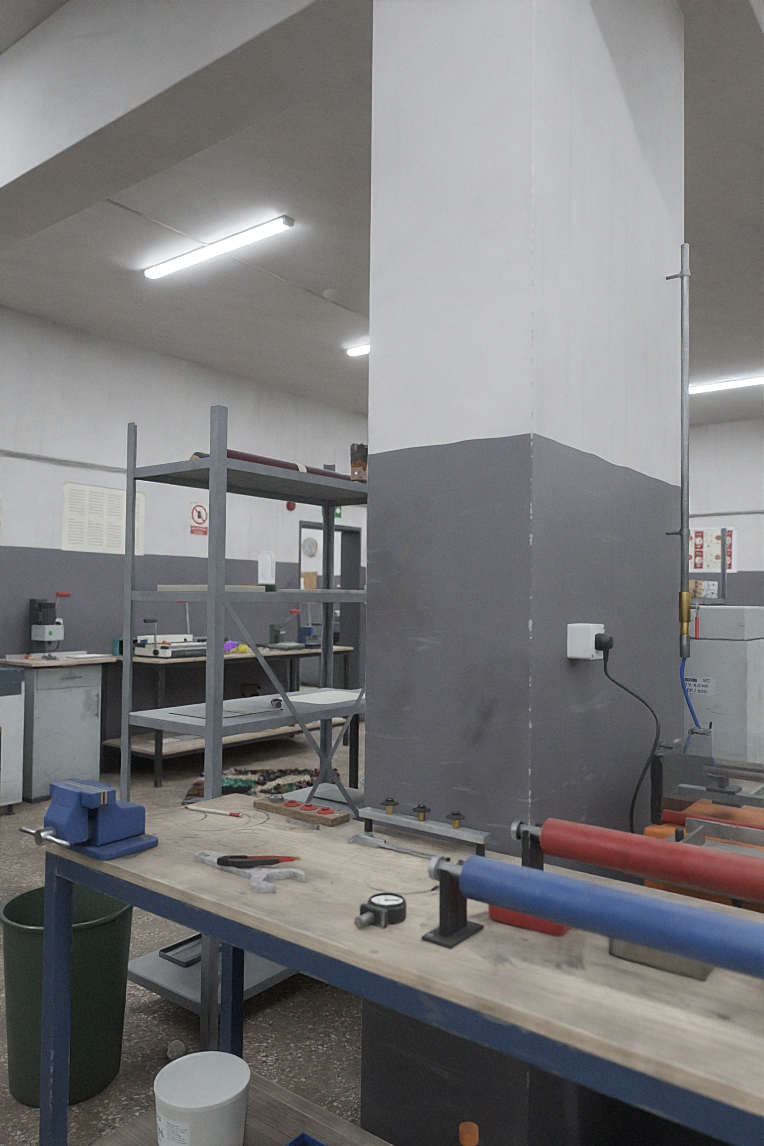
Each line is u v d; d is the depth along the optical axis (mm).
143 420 6388
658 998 984
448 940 1130
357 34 2087
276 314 5602
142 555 6370
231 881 1371
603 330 1844
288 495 3215
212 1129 1561
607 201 1870
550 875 1072
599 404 1822
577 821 1707
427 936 1143
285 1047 2379
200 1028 2338
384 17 1810
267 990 2721
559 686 1643
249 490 3047
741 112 2815
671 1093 847
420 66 1745
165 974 2532
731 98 2737
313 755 6734
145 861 1468
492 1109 1566
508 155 1606
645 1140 1584
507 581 1579
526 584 1554
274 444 7547
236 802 1893
